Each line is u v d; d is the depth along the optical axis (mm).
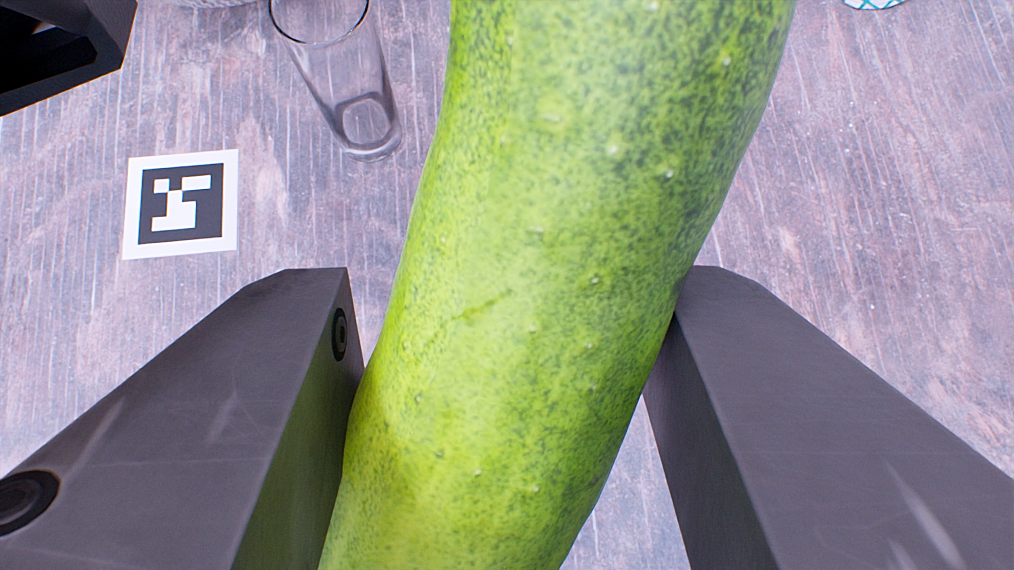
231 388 76
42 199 450
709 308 90
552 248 70
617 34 58
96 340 423
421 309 82
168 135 466
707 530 76
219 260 439
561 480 85
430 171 78
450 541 87
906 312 436
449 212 75
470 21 66
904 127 476
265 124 469
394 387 87
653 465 405
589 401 80
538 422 80
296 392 75
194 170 458
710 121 63
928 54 494
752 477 65
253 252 441
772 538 59
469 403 80
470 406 80
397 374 86
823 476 65
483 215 72
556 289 72
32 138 463
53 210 448
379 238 445
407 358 84
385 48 489
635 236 69
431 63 486
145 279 435
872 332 432
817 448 68
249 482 64
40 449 68
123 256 439
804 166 466
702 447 78
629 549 391
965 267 446
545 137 65
